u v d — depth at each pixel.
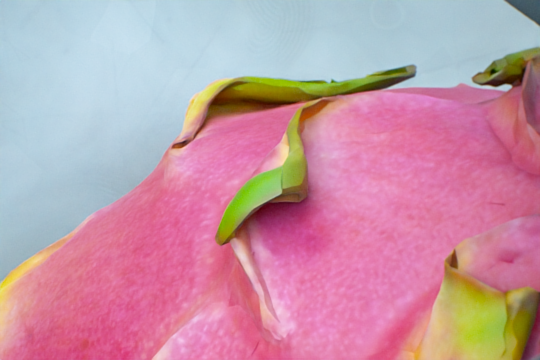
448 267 0.076
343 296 0.084
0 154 0.156
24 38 0.152
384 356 0.080
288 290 0.086
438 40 0.154
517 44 0.155
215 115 0.120
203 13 0.152
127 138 0.156
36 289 0.113
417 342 0.079
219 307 0.091
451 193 0.084
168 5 0.152
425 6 0.153
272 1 0.152
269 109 0.120
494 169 0.083
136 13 0.152
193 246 0.098
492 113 0.090
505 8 0.153
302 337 0.084
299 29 0.153
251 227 0.089
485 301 0.074
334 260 0.086
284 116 0.108
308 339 0.084
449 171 0.085
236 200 0.087
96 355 0.101
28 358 0.109
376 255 0.084
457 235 0.082
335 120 0.093
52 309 0.109
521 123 0.083
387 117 0.093
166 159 0.115
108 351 0.100
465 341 0.074
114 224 0.110
